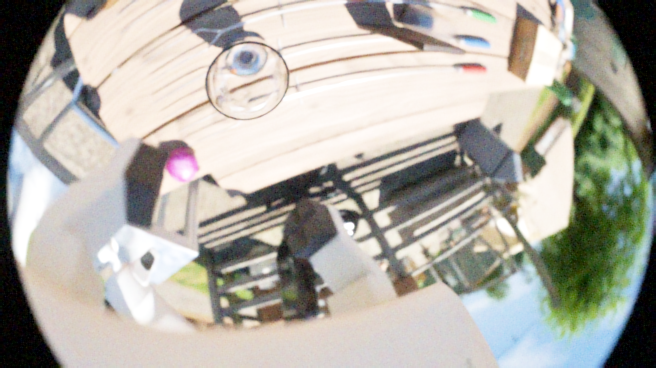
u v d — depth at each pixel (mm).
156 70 206
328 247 74
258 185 904
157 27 155
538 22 292
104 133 561
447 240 3979
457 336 55
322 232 68
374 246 3594
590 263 2714
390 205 2085
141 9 113
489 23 313
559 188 3751
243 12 208
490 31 335
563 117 4162
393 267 1659
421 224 2000
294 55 296
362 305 59
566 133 3245
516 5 250
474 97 975
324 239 71
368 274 68
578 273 3240
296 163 896
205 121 317
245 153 406
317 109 395
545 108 2614
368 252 3735
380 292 60
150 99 233
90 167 680
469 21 308
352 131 879
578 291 3091
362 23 281
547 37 257
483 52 393
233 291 1776
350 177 1842
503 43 373
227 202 1496
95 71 124
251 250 2118
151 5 120
